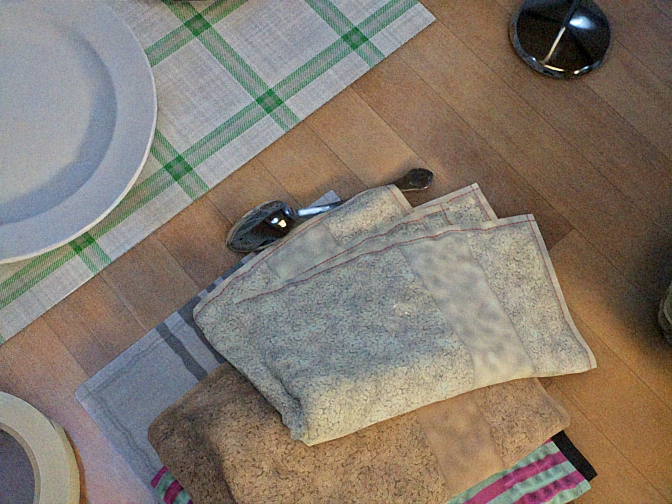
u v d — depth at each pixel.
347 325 0.488
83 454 0.504
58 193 0.547
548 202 0.569
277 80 0.591
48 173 0.553
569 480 0.484
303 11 0.610
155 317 0.533
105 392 0.515
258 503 0.449
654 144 0.587
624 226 0.566
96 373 0.520
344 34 0.605
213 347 0.520
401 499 0.459
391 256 0.527
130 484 0.499
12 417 0.485
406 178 0.569
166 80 0.587
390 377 0.458
